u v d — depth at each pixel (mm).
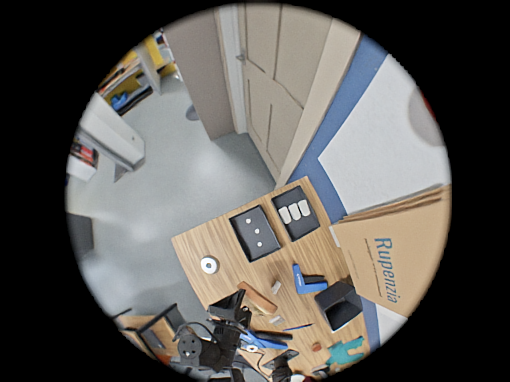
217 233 509
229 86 945
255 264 484
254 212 525
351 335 371
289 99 567
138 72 1563
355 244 253
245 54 623
